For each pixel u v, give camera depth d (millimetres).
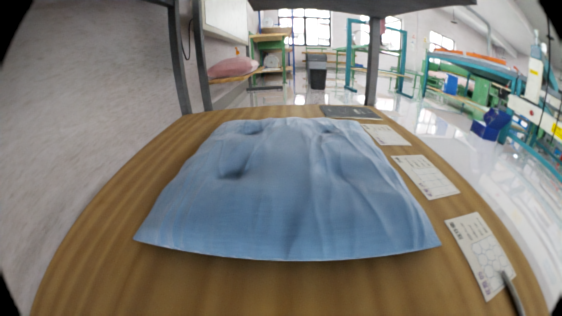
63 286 87
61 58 139
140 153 433
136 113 494
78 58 195
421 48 5345
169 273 164
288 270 178
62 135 200
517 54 2726
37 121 116
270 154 281
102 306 100
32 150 110
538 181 440
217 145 320
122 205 253
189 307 134
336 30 5390
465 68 1834
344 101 1670
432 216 217
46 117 141
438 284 132
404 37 1873
